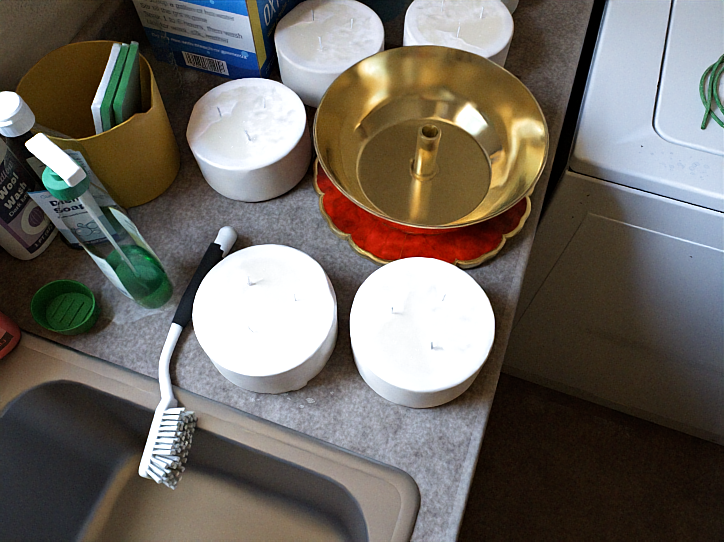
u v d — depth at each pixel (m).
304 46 0.776
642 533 1.402
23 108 0.529
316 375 0.641
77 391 0.664
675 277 0.916
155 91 0.657
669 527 1.408
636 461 1.479
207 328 0.593
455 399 0.629
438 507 0.579
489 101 0.745
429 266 0.626
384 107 0.770
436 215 0.711
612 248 0.908
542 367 1.392
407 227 0.640
